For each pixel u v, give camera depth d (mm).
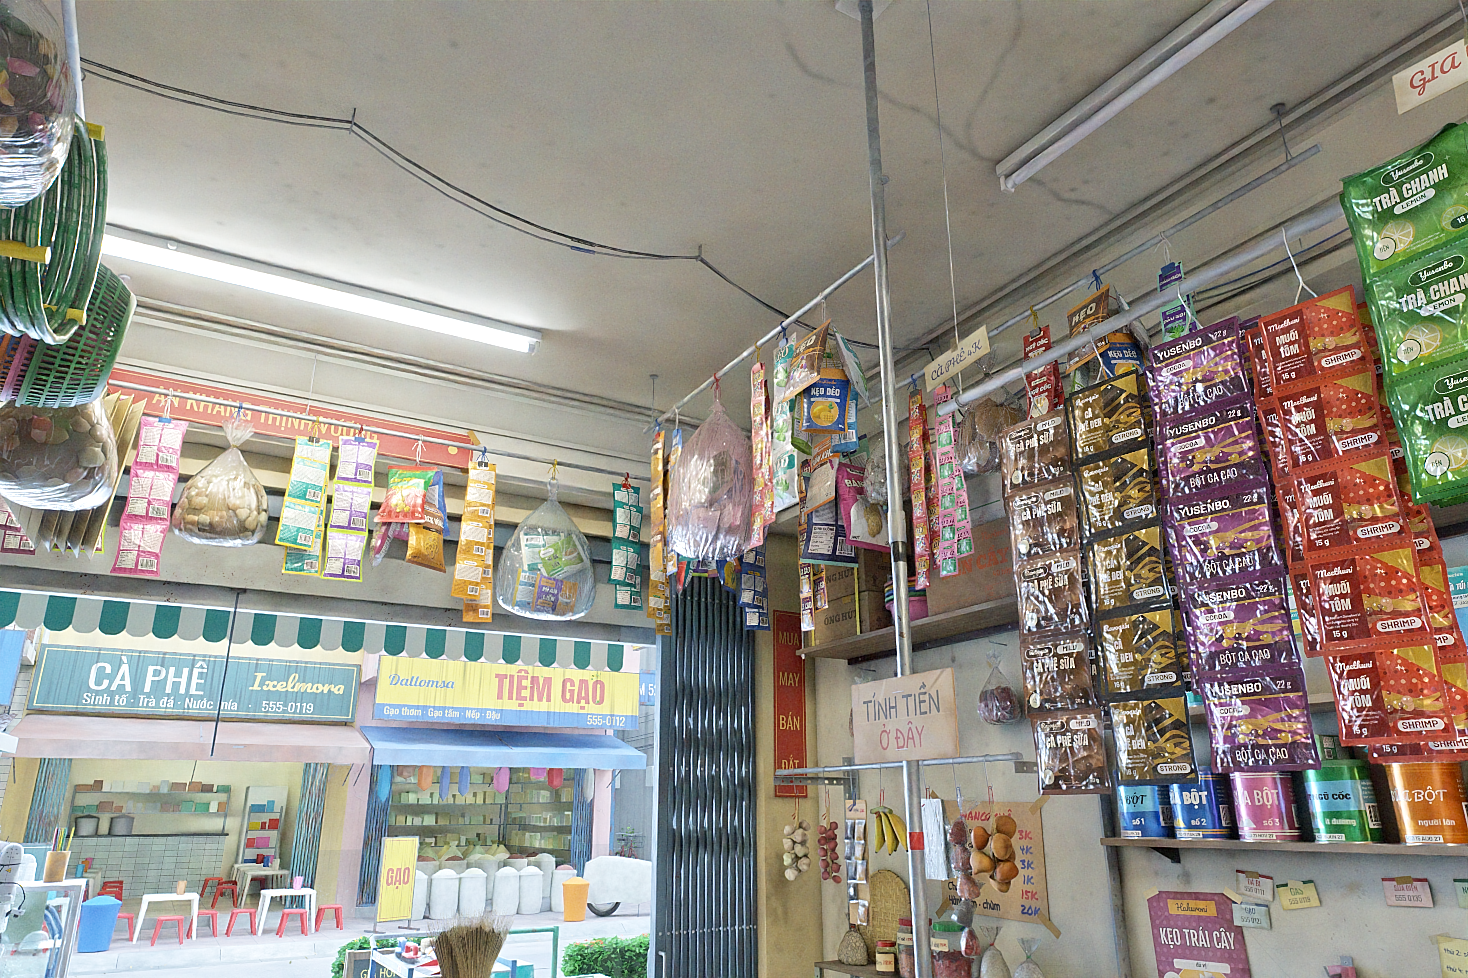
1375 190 880
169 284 2625
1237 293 2210
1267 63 1869
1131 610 1052
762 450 2497
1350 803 1968
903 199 2278
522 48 1822
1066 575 1136
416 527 2879
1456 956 1864
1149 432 1092
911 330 2899
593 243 2259
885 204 2297
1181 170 2181
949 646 3222
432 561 2903
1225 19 1700
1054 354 1211
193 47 1815
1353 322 896
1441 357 810
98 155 1497
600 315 2802
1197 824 2235
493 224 2366
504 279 2610
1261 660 918
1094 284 2520
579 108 1978
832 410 2166
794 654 3844
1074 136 1978
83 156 1485
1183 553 995
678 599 3708
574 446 3449
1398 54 1833
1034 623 1162
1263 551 935
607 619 3638
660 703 3542
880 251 1502
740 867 3525
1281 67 1879
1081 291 2554
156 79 1894
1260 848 2096
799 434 2235
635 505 3375
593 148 2098
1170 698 1000
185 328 2804
